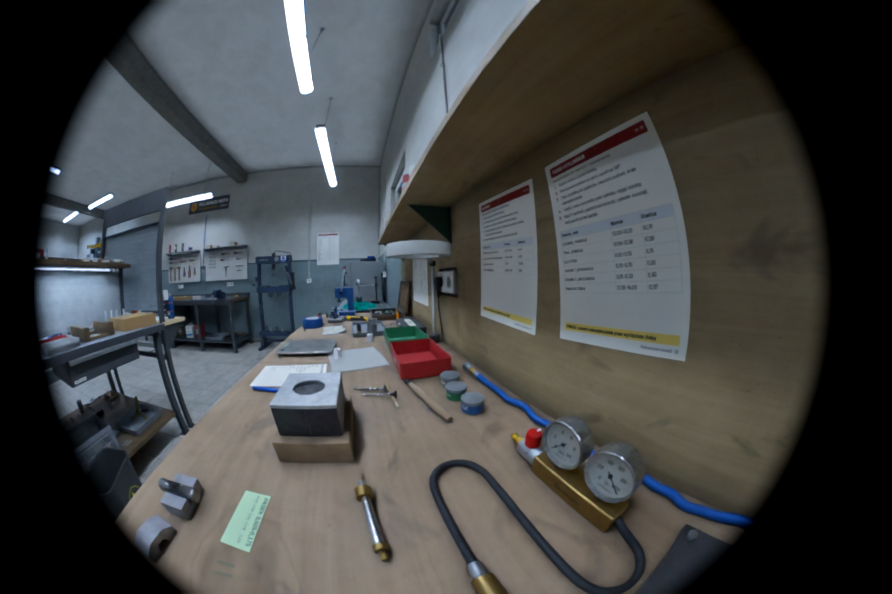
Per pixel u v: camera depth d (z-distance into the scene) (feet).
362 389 1.560
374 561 0.308
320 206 12.299
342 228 12.801
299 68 3.012
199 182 9.052
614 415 0.688
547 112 0.779
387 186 9.443
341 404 1.005
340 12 2.695
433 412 1.285
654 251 0.573
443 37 2.469
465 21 1.714
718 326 0.314
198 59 1.849
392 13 3.074
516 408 1.247
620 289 0.737
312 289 12.318
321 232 12.397
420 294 3.892
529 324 1.332
